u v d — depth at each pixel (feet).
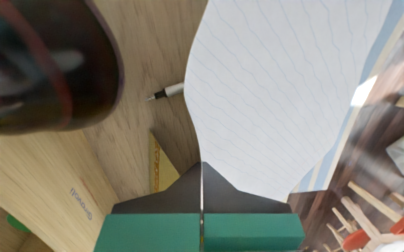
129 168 0.741
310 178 4.517
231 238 0.235
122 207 0.272
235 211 0.269
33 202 0.407
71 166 0.548
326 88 0.520
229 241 0.240
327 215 5.523
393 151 4.105
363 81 3.109
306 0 0.369
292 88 0.494
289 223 0.246
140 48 0.483
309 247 6.653
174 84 0.549
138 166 0.739
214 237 0.233
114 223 0.244
